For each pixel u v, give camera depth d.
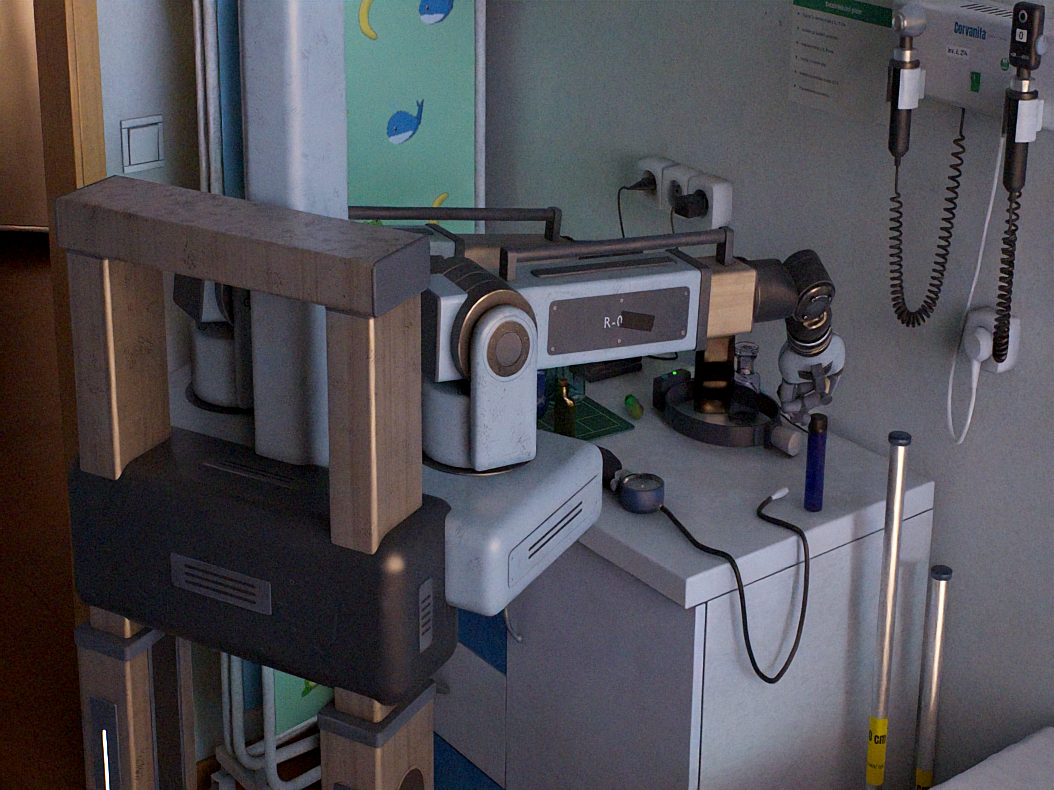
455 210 2.411
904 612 2.728
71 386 3.392
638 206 3.194
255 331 2.070
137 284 2.059
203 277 1.938
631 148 3.183
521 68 3.400
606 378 3.034
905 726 2.799
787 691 2.599
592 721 2.676
